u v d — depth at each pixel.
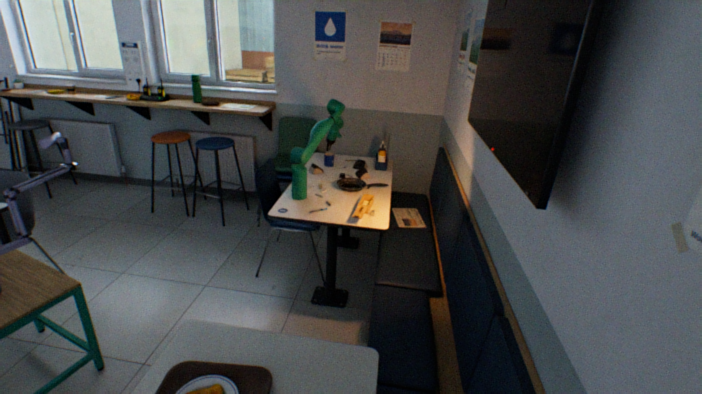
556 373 0.819
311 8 3.060
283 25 3.147
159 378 1.041
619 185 0.665
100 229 3.114
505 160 1.094
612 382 0.626
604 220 0.700
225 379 1.026
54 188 3.830
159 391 0.984
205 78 3.543
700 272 0.475
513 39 1.131
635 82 0.648
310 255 2.907
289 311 2.312
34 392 1.712
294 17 3.108
